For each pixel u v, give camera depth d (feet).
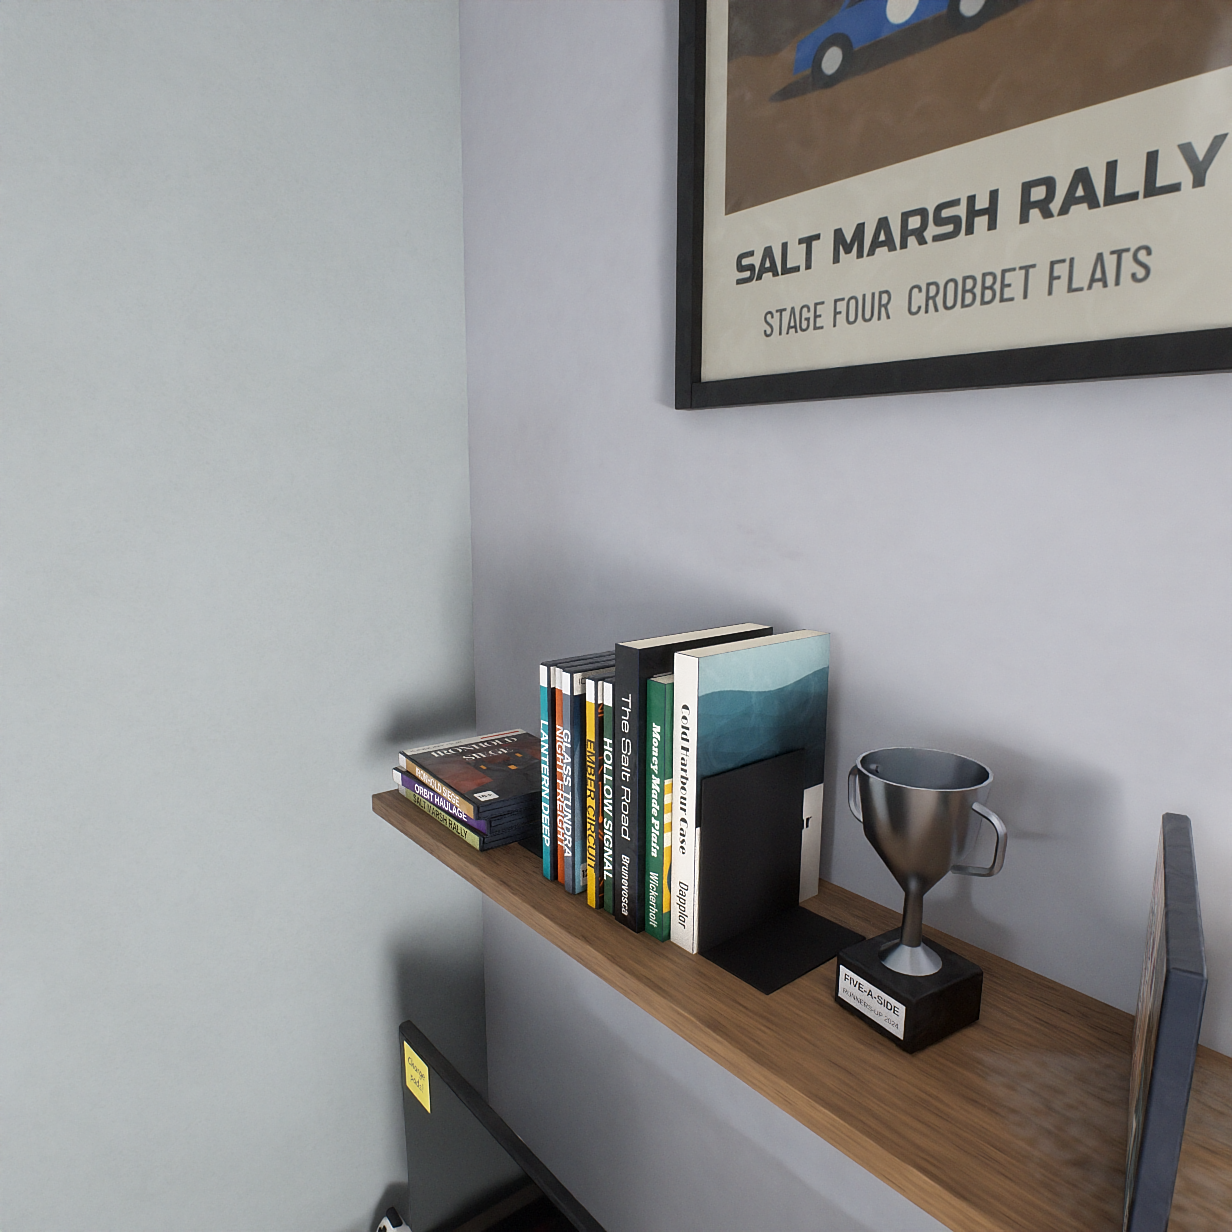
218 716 2.860
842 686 2.063
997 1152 1.280
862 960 1.599
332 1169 3.360
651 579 2.563
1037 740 1.704
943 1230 1.998
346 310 2.943
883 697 1.976
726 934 1.869
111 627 2.621
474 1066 3.739
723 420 2.268
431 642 3.327
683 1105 2.722
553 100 2.674
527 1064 3.495
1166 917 1.112
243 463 2.801
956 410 1.761
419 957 3.486
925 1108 1.374
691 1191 2.739
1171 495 1.470
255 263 2.737
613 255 2.535
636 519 2.586
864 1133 1.322
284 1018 3.150
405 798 2.704
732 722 1.805
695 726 1.743
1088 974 1.671
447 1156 2.573
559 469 2.864
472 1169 2.443
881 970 1.566
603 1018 3.022
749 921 1.914
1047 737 1.687
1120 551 1.545
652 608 2.574
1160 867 1.331
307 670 3.032
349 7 2.802
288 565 2.939
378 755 3.250
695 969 1.772
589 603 2.816
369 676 3.184
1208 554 1.436
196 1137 2.997
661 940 1.875
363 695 3.179
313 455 2.942
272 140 2.715
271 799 3.012
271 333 2.799
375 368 3.037
